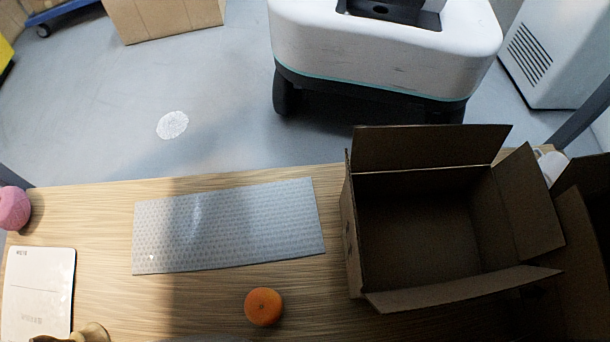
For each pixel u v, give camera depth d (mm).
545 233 316
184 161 767
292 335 414
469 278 337
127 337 398
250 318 392
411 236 489
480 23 486
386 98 608
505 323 402
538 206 333
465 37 457
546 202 319
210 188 543
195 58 983
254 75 927
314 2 501
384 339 407
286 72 635
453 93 546
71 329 391
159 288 446
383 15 749
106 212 515
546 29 693
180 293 444
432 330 410
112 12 893
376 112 846
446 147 396
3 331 351
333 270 467
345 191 440
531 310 350
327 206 525
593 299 224
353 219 316
